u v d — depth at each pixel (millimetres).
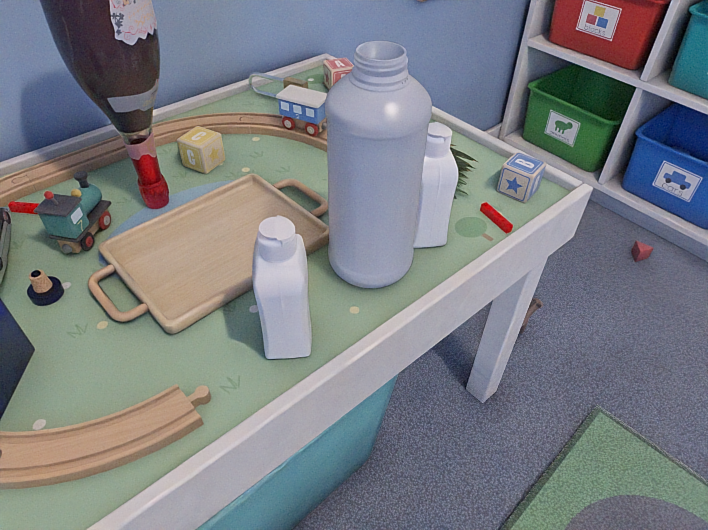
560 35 1233
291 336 429
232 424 410
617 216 1333
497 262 545
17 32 597
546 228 592
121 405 419
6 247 527
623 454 864
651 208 1246
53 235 526
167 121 722
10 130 649
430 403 935
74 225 515
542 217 585
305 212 577
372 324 485
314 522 784
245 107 779
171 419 398
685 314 1097
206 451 381
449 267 541
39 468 371
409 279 528
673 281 1168
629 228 1299
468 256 554
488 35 1216
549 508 799
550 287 1147
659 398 949
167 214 571
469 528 782
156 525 372
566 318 1084
